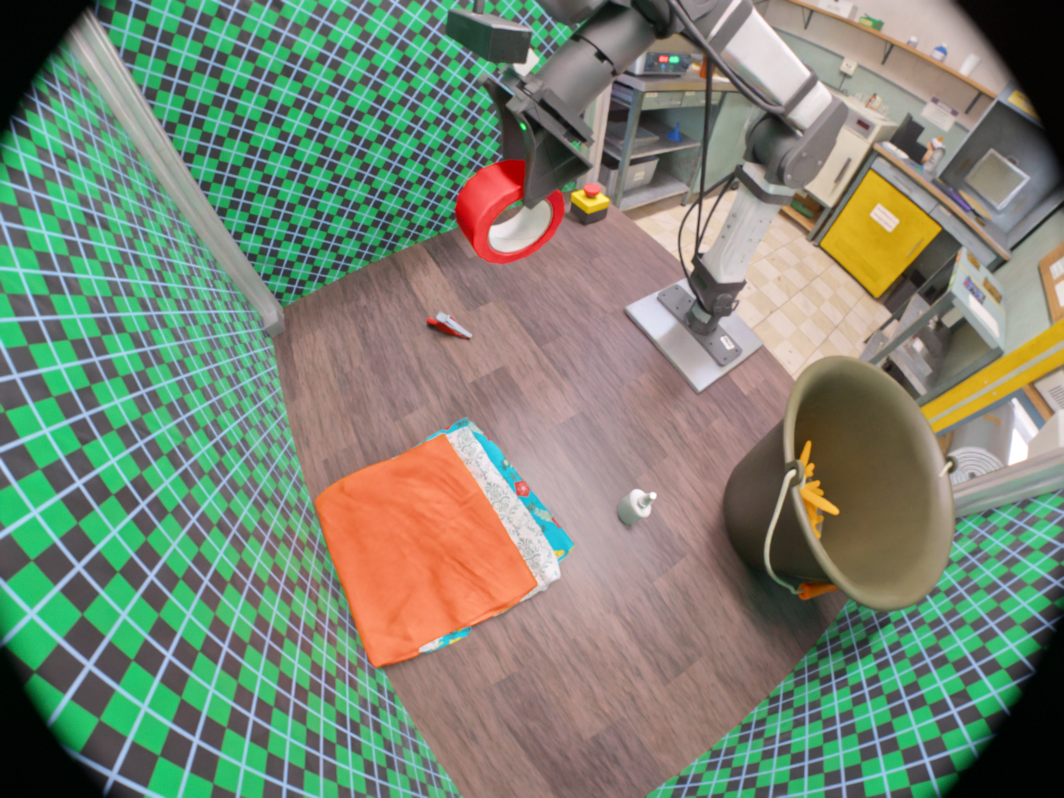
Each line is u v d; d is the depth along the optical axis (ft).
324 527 1.559
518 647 1.385
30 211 0.391
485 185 1.063
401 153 1.942
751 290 5.560
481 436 1.803
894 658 0.799
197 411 1.027
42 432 0.371
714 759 1.008
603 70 0.747
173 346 0.996
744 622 1.388
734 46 0.671
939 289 5.084
